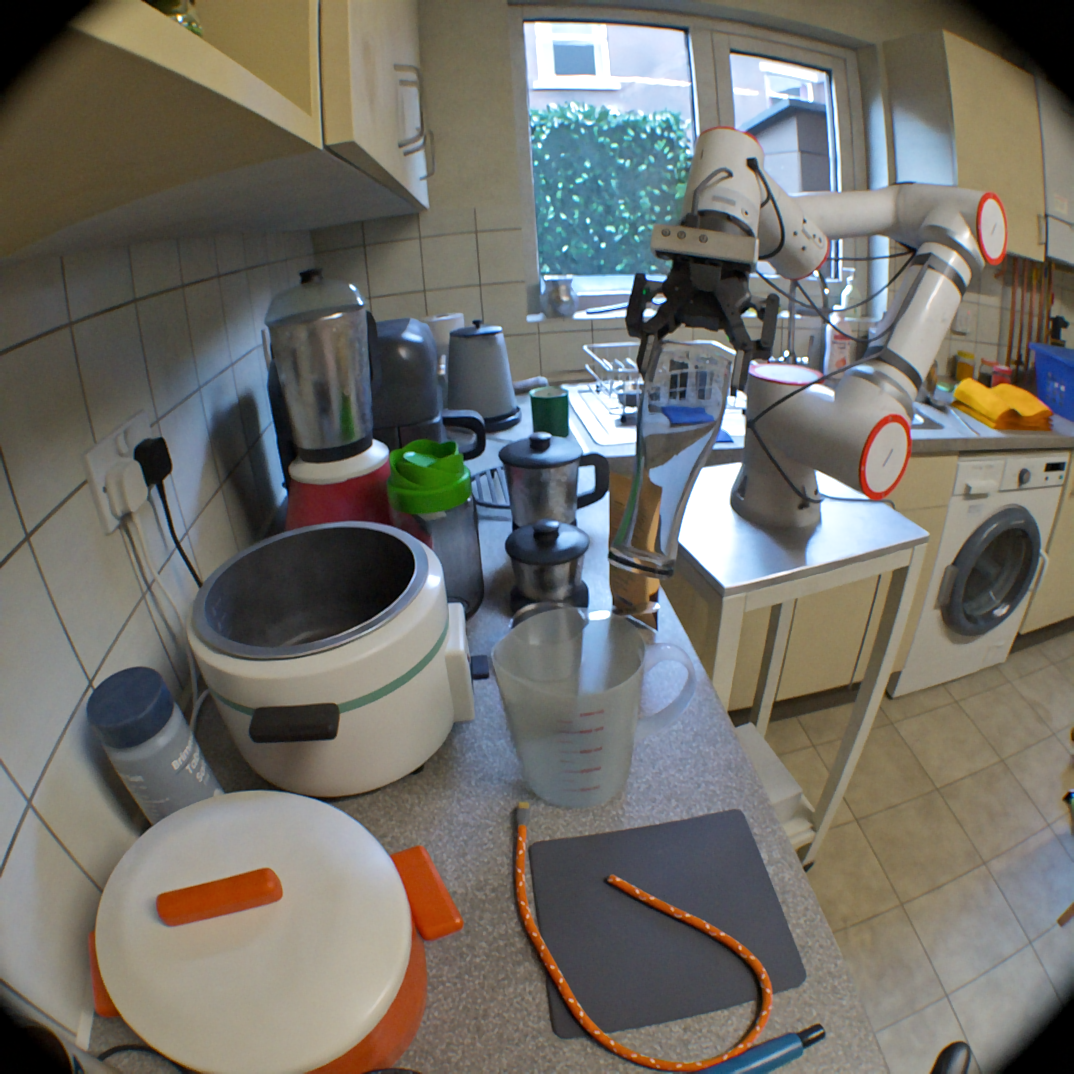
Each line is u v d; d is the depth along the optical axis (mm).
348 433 735
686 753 563
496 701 645
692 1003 341
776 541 847
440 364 1042
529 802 526
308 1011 249
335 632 666
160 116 143
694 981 357
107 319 517
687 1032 323
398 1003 285
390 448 943
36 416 402
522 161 1552
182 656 668
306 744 474
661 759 560
